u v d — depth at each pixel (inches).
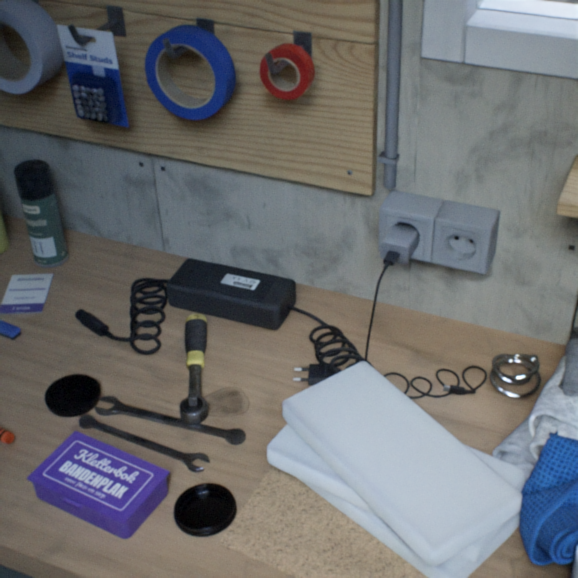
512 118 43.16
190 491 41.34
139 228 57.00
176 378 47.97
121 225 57.48
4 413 46.34
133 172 54.60
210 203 53.55
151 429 45.13
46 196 53.54
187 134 50.42
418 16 42.21
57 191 58.07
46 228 54.58
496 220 45.71
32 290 54.20
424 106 44.63
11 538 40.22
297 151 48.14
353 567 38.28
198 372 47.17
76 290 54.26
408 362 48.35
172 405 46.40
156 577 38.40
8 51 50.67
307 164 48.35
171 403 46.52
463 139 44.78
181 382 47.71
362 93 44.72
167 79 46.61
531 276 47.60
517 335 49.77
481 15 41.81
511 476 38.97
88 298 53.61
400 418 40.32
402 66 43.92
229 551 39.30
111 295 53.76
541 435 40.62
